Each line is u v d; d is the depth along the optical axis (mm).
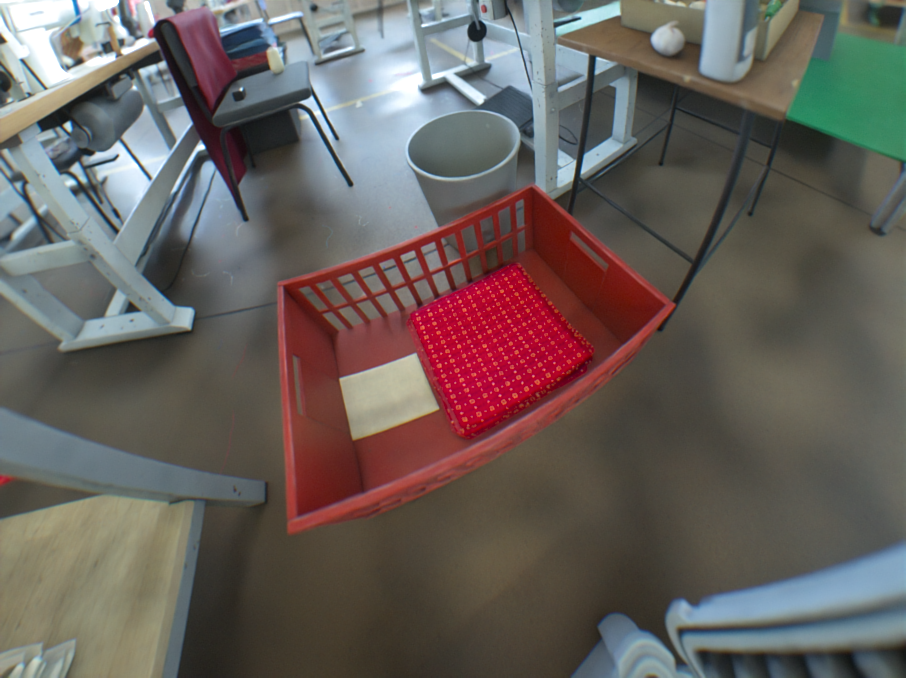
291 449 183
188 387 352
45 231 585
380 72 2291
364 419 342
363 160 1279
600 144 1030
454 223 581
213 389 363
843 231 384
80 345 344
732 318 369
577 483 208
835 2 781
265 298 637
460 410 322
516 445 286
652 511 147
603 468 219
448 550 150
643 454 219
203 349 452
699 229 619
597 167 947
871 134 402
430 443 298
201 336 486
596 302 484
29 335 324
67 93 403
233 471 223
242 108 894
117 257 419
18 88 390
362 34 3597
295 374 436
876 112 446
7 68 356
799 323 286
